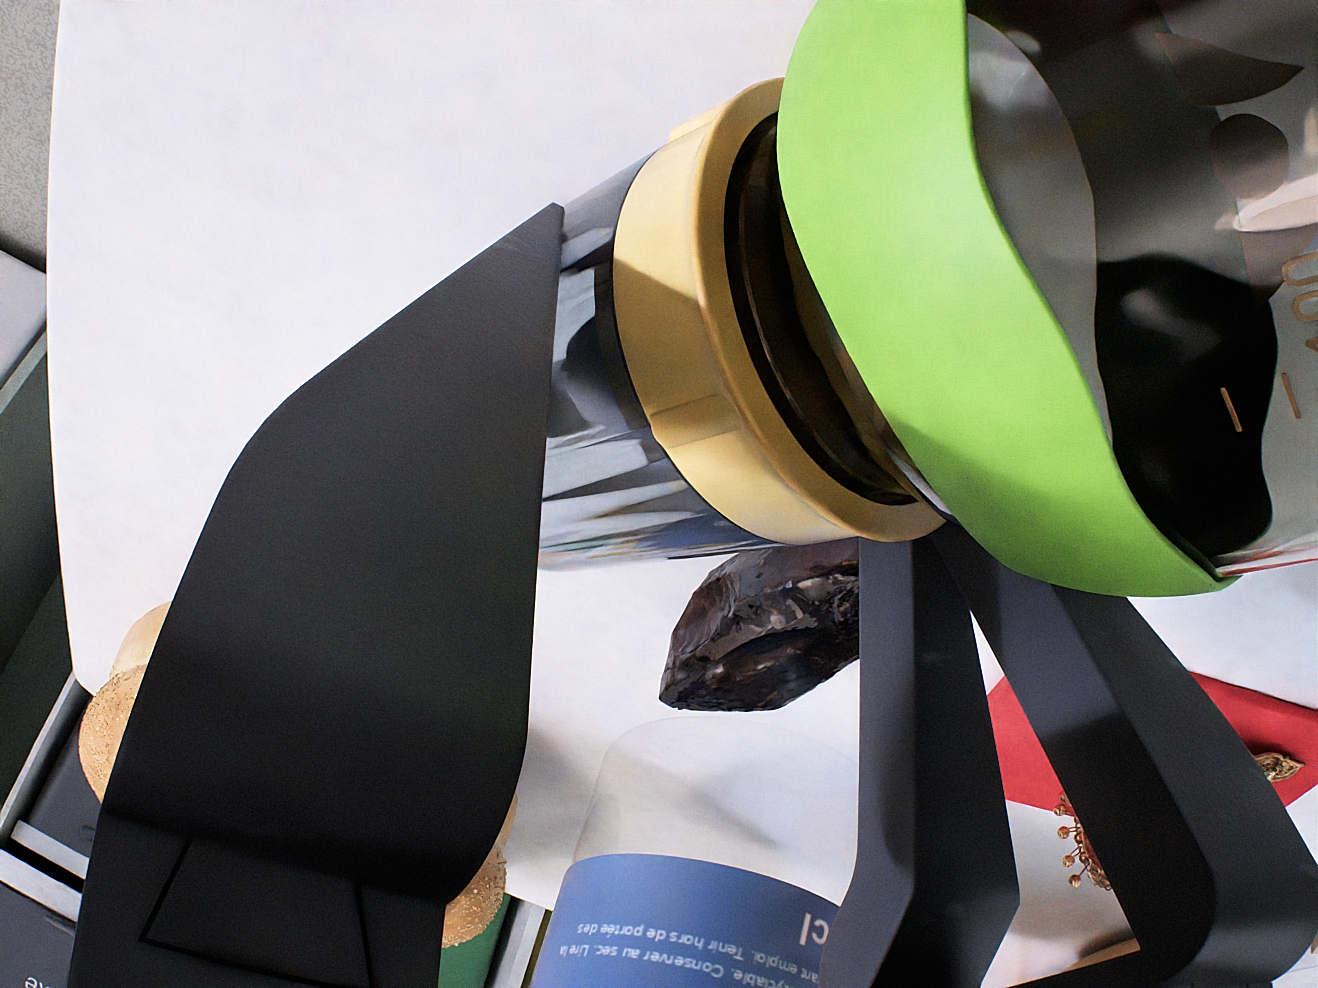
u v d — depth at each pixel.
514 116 0.132
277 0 0.125
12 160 1.206
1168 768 0.088
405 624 0.058
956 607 0.124
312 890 0.054
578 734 0.251
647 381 0.098
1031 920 0.278
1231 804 0.088
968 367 0.068
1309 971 0.277
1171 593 0.078
